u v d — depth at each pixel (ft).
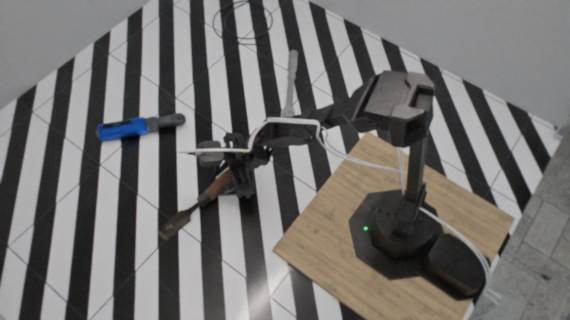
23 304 3.002
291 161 3.609
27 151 3.621
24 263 3.146
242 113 3.850
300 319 2.979
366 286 3.048
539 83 3.638
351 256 3.155
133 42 4.264
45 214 3.340
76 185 3.469
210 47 4.245
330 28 4.401
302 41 4.304
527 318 5.658
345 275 3.085
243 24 4.412
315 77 4.072
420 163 2.355
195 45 4.255
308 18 4.469
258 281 3.106
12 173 3.515
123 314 2.979
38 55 3.843
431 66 4.162
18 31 3.576
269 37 4.325
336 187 3.436
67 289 3.058
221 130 3.755
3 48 3.550
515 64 3.652
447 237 3.051
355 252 3.163
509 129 3.805
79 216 3.336
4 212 3.343
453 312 2.968
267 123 2.812
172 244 3.234
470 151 3.684
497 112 3.897
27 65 3.808
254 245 3.240
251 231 3.295
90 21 4.097
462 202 3.386
